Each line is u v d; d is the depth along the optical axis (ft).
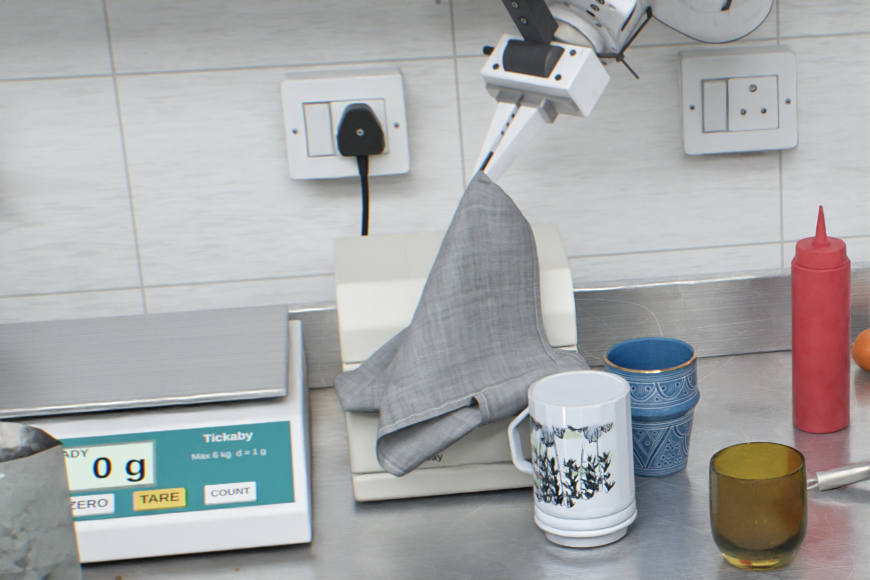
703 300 7.986
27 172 7.546
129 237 7.678
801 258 7.317
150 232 7.684
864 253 8.147
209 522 6.719
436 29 7.604
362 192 7.588
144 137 7.569
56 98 7.477
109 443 6.815
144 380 7.001
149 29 7.449
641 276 8.034
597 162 7.860
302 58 7.564
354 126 7.479
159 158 7.602
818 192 8.036
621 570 6.694
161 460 6.798
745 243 8.057
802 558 6.748
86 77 7.469
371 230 7.810
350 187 7.744
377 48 7.594
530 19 6.871
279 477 6.800
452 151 7.760
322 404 7.745
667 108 7.834
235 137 7.619
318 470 7.300
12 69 7.422
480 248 6.869
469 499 7.109
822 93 7.910
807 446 7.421
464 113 7.720
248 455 6.832
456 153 7.765
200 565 6.749
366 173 7.561
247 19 7.490
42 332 7.339
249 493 6.751
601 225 7.943
